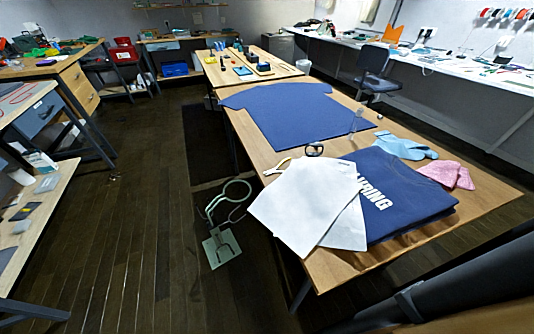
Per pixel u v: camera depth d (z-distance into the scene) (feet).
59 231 4.251
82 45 5.926
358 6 8.910
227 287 3.370
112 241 4.051
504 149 5.692
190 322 3.017
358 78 7.004
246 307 3.148
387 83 6.564
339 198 1.610
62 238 4.124
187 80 11.784
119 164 5.931
